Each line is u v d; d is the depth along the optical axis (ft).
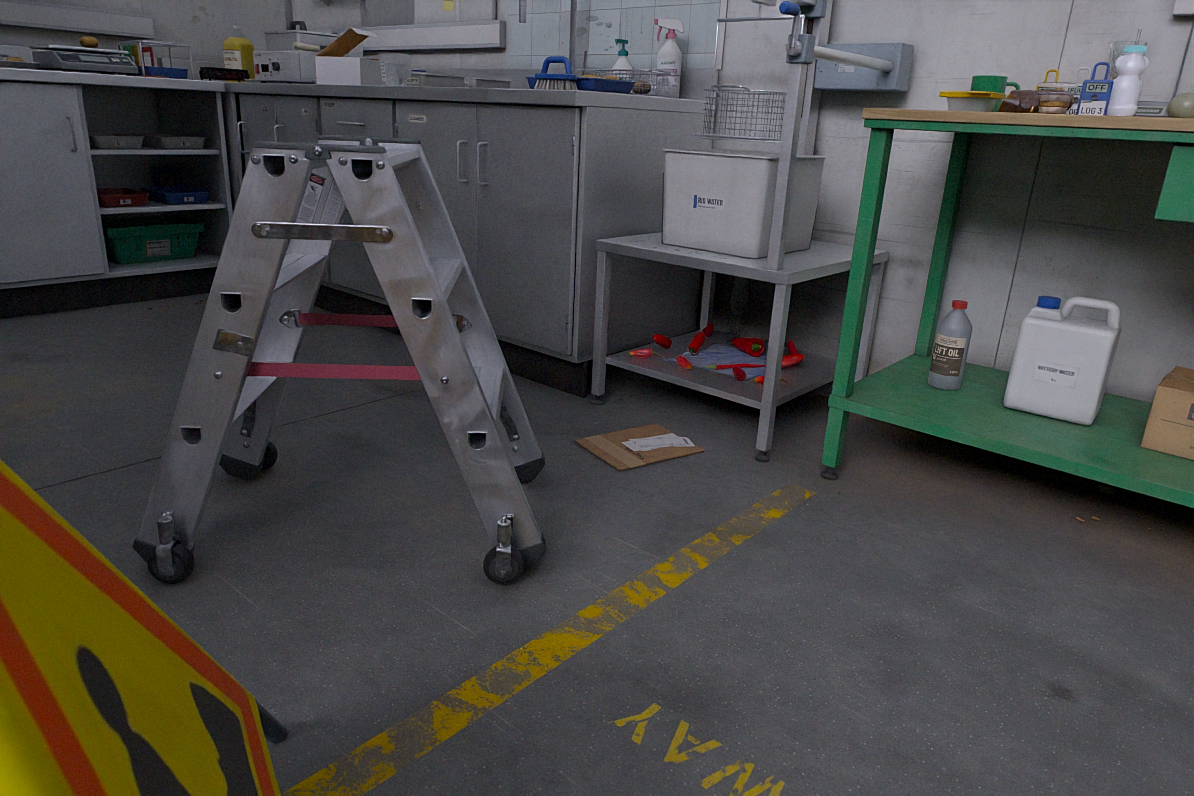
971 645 4.537
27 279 9.942
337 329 10.258
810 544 5.548
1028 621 4.788
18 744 1.151
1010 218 7.070
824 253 7.395
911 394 6.501
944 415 6.054
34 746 1.183
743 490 6.315
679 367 7.697
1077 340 5.850
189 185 12.307
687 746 3.702
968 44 6.993
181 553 4.667
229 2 12.936
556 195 7.597
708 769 3.576
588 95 7.186
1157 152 6.281
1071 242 6.800
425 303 4.746
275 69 10.714
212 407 4.533
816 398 8.531
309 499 5.831
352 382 8.330
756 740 3.759
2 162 9.464
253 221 4.216
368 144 5.313
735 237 6.931
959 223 7.358
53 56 9.907
